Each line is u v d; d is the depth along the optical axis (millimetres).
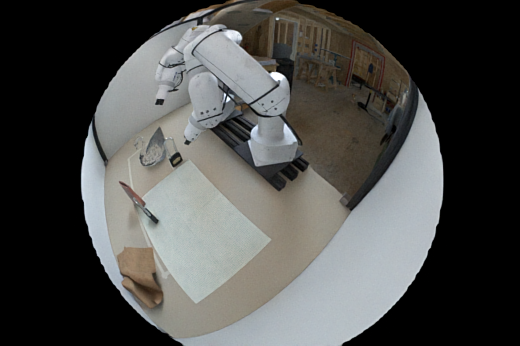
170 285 303
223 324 254
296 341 58
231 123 672
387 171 280
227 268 364
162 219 425
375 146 2152
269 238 421
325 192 516
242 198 492
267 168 517
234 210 466
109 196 438
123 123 568
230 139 604
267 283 345
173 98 770
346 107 2906
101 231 269
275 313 178
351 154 1948
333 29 2455
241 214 460
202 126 453
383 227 127
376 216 180
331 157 1876
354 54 2861
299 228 441
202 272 348
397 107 1443
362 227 214
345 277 122
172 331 171
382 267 71
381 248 98
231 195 496
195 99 338
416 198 78
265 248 404
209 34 163
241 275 355
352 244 197
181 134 672
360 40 2072
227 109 671
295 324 97
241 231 429
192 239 402
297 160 553
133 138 679
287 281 349
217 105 378
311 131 2164
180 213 446
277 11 1311
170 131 691
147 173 530
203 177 530
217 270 357
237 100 1995
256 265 375
